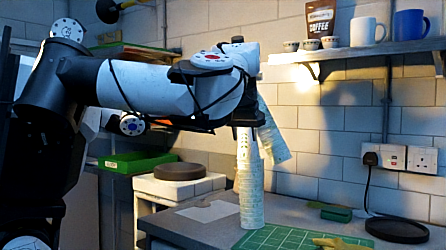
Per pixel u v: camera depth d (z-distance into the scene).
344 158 1.317
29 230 0.751
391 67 1.195
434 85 1.114
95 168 1.773
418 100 1.146
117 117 1.043
